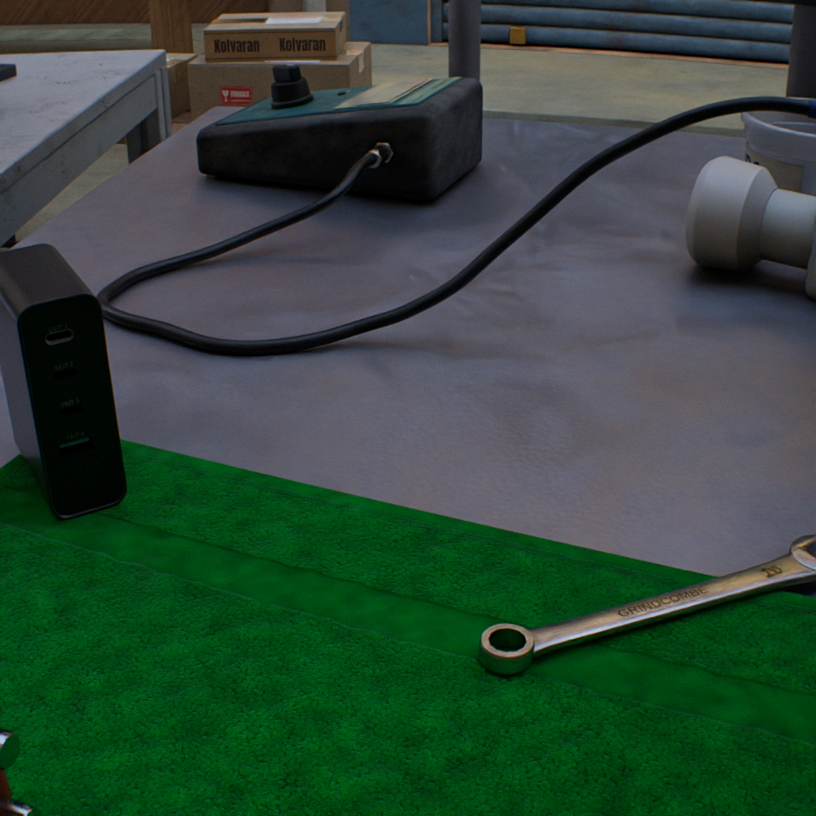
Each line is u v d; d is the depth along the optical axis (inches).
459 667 13.62
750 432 18.65
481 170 30.87
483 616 14.45
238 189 29.70
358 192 29.32
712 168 23.57
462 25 56.72
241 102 81.60
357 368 20.75
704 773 12.00
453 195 29.05
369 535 16.01
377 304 23.18
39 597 14.78
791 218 22.91
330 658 13.78
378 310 22.93
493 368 20.71
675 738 12.49
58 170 36.39
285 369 20.75
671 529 16.30
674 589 14.84
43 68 44.12
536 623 14.31
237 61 80.78
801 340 21.66
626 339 21.71
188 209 28.41
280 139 28.96
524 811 11.63
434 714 12.92
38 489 17.05
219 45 80.23
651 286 23.93
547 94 141.01
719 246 23.56
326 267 24.92
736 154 32.44
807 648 13.73
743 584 14.63
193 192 29.58
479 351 21.30
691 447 18.26
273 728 12.74
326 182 29.04
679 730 12.59
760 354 21.14
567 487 17.30
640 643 13.92
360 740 12.57
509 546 15.74
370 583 15.06
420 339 21.76
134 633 14.17
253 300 23.44
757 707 12.86
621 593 14.80
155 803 11.73
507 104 136.48
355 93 30.28
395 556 15.58
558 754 12.33
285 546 15.79
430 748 12.45
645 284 24.02
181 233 26.93
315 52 80.18
